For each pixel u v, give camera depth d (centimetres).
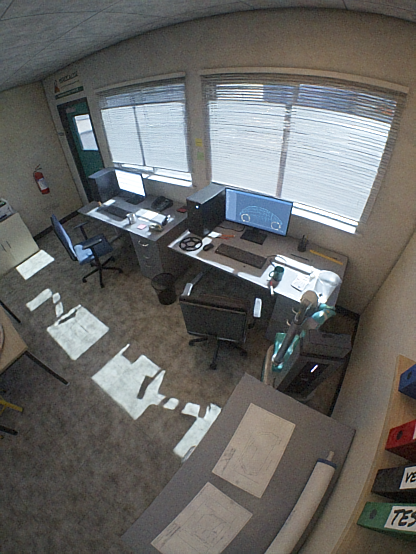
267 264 186.7
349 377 158.0
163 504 85.1
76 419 173.0
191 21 127.7
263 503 81.7
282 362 149.1
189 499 86.5
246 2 89.5
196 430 164.8
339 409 141.7
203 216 201.4
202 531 74.5
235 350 213.0
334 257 186.0
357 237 170.2
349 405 128.4
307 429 104.9
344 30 83.9
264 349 210.6
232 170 202.5
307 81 118.2
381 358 116.9
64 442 158.0
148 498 128.7
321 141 140.4
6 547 82.7
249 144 176.5
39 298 280.9
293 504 78.9
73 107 283.9
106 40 152.5
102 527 111.1
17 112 265.2
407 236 140.8
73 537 102.5
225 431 110.1
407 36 63.0
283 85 129.3
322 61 106.0
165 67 168.6
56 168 363.2
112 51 180.3
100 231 382.8
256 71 130.4
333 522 59.7
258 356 206.2
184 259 281.5
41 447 153.2
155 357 214.2
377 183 133.1
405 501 25.9
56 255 346.2
